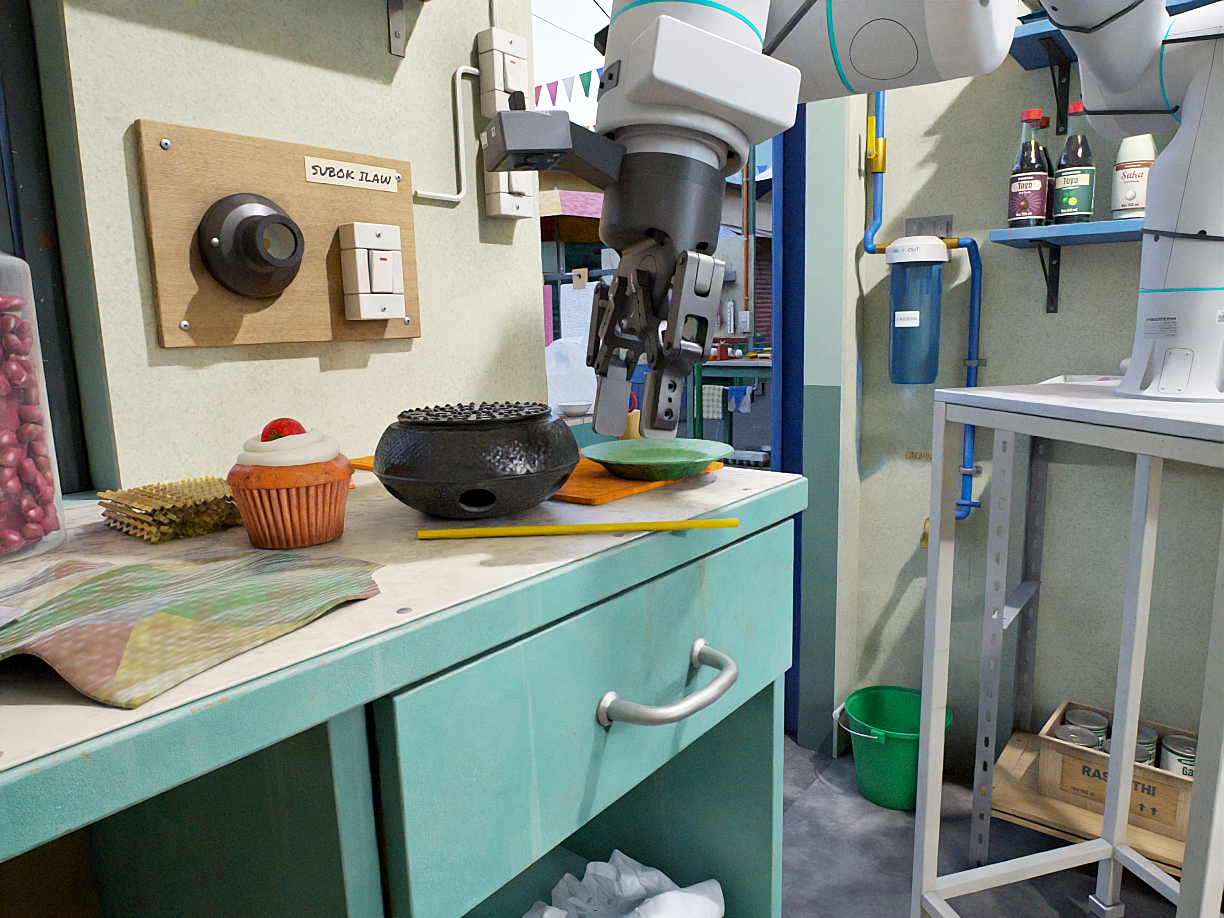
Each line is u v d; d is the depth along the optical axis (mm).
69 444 663
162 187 631
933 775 1140
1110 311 1511
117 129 613
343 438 794
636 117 456
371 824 372
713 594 567
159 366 653
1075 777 1432
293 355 745
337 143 761
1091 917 1294
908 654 1866
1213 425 689
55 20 590
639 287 471
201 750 286
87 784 257
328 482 478
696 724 564
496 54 869
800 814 1698
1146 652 1557
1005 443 1665
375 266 755
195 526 521
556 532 496
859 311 1790
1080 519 1597
